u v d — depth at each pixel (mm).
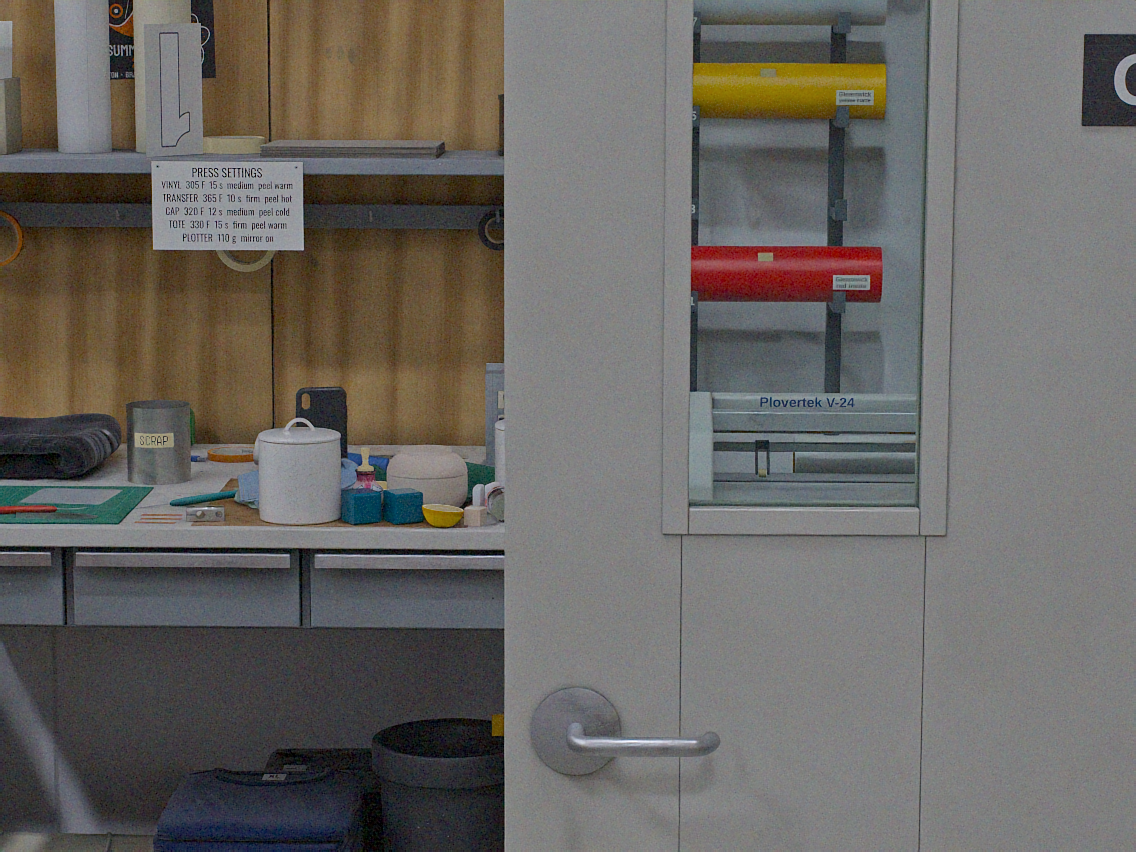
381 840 4633
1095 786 2590
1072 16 2485
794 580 2563
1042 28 2487
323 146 4519
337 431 4433
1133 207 2510
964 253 2517
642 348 2532
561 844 2603
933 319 2523
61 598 4130
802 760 2589
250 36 4745
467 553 4092
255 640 4933
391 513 4108
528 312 2528
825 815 2596
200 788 4494
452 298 4803
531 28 2490
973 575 2561
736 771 2591
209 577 4120
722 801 2595
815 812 2596
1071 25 2486
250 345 4824
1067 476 2547
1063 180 2507
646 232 2517
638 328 2530
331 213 4744
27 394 4847
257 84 4757
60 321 4827
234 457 4635
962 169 2506
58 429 4624
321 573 4114
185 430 4444
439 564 4079
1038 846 2599
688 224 2512
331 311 4812
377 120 4761
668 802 2596
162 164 4499
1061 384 2534
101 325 4826
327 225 4748
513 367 2536
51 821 4992
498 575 4108
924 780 2591
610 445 2546
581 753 2528
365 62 4747
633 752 2523
